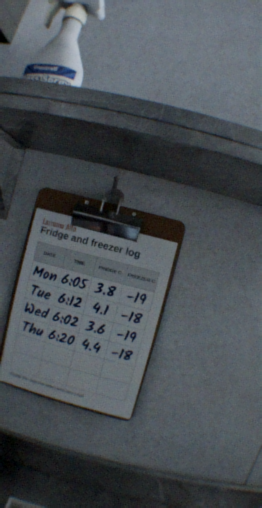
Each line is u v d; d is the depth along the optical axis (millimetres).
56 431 489
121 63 485
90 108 310
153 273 460
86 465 466
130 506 440
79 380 460
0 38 493
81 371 460
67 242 467
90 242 465
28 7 493
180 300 480
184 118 305
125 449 484
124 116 308
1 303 493
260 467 473
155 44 482
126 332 459
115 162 450
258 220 475
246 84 475
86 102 310
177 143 309
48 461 469
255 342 475
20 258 471
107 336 460
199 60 479
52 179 489
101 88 486
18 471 458
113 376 458
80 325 462
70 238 467
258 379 474
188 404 479
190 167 379
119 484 463
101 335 461
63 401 462
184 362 480
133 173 484
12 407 493
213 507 456
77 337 462
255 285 475
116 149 384
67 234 467
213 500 456
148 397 482
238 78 476
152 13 482
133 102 308
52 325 464
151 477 461
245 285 476
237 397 476
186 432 479
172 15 481
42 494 421
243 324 476
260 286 475
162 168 419
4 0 423
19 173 492
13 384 465
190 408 479
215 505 456
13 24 476
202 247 479
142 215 464
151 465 482
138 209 483
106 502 439
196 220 479
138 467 474
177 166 390
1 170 493
